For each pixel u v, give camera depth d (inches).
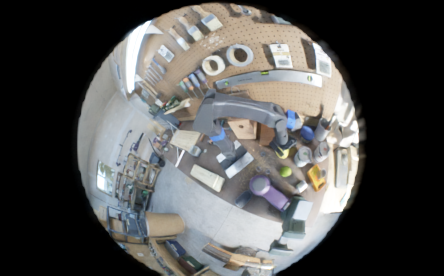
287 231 5.26
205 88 22.18
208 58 11.09
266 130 21.37
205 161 28.05
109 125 48.84
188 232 46.02
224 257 17.72
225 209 46.80
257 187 12.58
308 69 5.01
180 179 79.99
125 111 65.97
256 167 19.20
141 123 89.96
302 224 4.82
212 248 24.49
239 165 21.23
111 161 54.81
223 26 4.79
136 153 85.38
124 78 13.20
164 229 34.72
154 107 43.67
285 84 11.12
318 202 6.54
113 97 43.11
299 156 11.70
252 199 15.97
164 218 42.96
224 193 19.90
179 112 43.70
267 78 11.61
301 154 11.61
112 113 49.27
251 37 5.77
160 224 35.38
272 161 17.75
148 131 100.82
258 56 8.93
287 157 16.05
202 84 21.01
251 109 8.55
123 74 10.66
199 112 8.51
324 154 8.01
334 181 7.05
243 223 36.63
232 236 33.80
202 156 29.78
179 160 35.30
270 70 10.17
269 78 11.38
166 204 72.96
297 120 8.61
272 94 15.10
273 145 14.73
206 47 10.08
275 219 10.87
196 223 48.81
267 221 30.75
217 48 9.95
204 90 23.09
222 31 5.94
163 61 14.39
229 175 21.26
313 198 7.99
